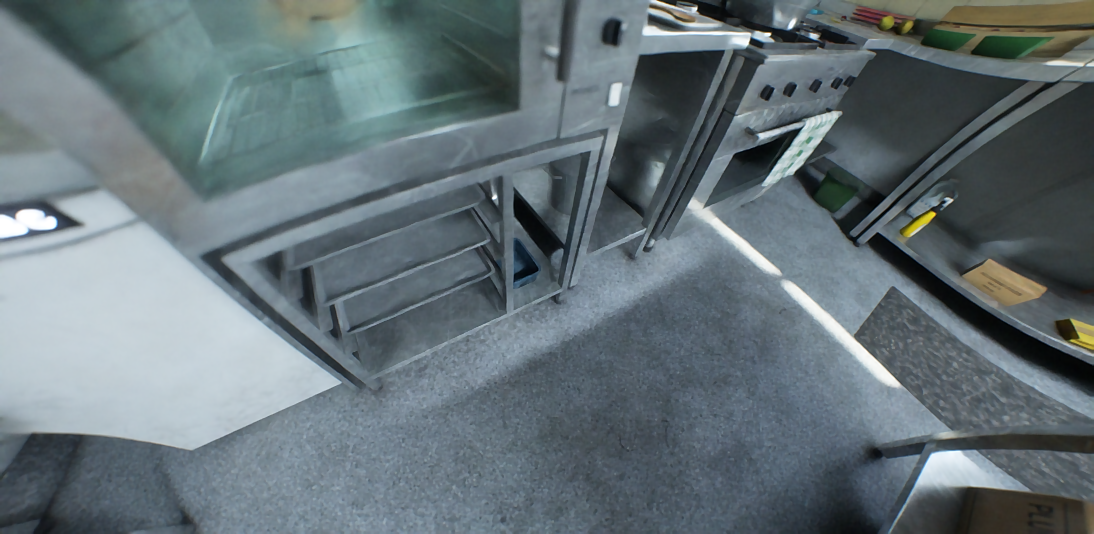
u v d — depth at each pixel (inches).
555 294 44.47
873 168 67.08
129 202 12.54
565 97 20.29
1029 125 45.39
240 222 15.03
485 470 34.01
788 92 32.19
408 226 25.49
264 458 32.67
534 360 42.40
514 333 44.74
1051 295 45.36
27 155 9.51
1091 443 20.64
